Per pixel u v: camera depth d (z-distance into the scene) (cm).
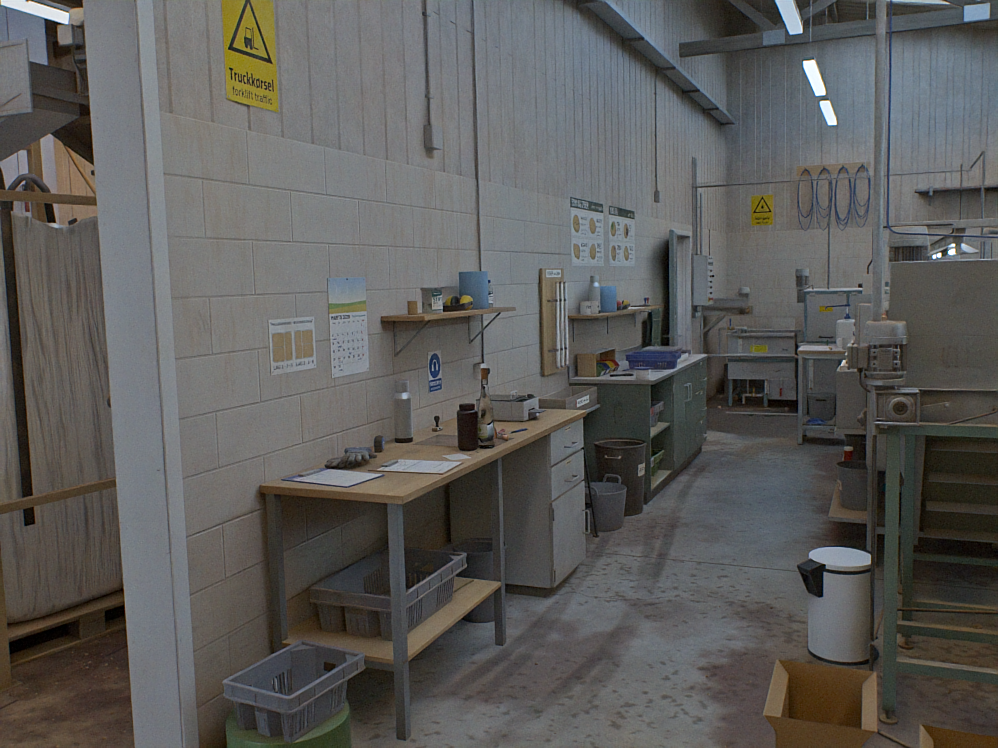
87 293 436.1
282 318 354.7
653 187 904.9
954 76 1177.7
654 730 331.6
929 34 1183.7
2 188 397.7
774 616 438.2
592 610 452.4
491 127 536.9
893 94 1207.1
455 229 494.6
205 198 313.9
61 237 422.6
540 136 612.0
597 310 676.3
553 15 633.8
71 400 426.0
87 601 442.2
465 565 389.7
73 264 427.7
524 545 471.3
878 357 313.6
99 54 290.0
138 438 300.3
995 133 1166.6
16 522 404.0
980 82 1167.2
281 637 345.5
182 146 303.3
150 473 299.9
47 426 415.8
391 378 433.3
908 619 395.4
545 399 600.2
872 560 326.6
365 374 411.7
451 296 471.1
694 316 1088.4
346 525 399.1
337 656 329.6
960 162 1185.1
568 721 340.0
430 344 469.6
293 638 348.9
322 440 381.1
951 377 319.8
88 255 436.4
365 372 411.6
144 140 287.1
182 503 304.1
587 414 668.1
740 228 1300.2
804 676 230.3
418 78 453.4
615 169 779.4
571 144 671.4
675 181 996.7
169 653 304.8
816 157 1252.3
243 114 332.6
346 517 399.0
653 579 496.0
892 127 1211.6
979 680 318.6
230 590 329.0
